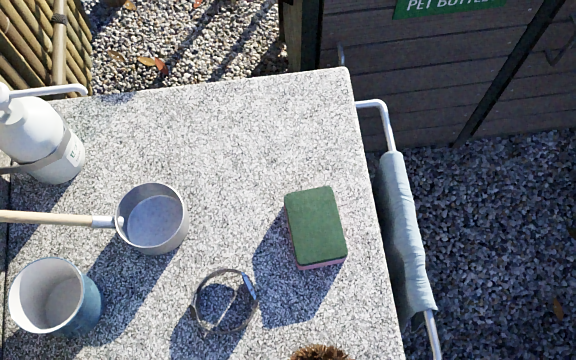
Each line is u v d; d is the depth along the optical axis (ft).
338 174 2.531
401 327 2.788
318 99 2.671
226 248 2.414
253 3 6.127
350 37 3.446
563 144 5.433
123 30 5.961
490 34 3.622
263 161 2.559
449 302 4.889
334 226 2.335
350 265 2.381
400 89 4.142
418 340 4.777
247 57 5.832
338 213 2.356
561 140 5.446
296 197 2.383
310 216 2.352
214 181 2.527
